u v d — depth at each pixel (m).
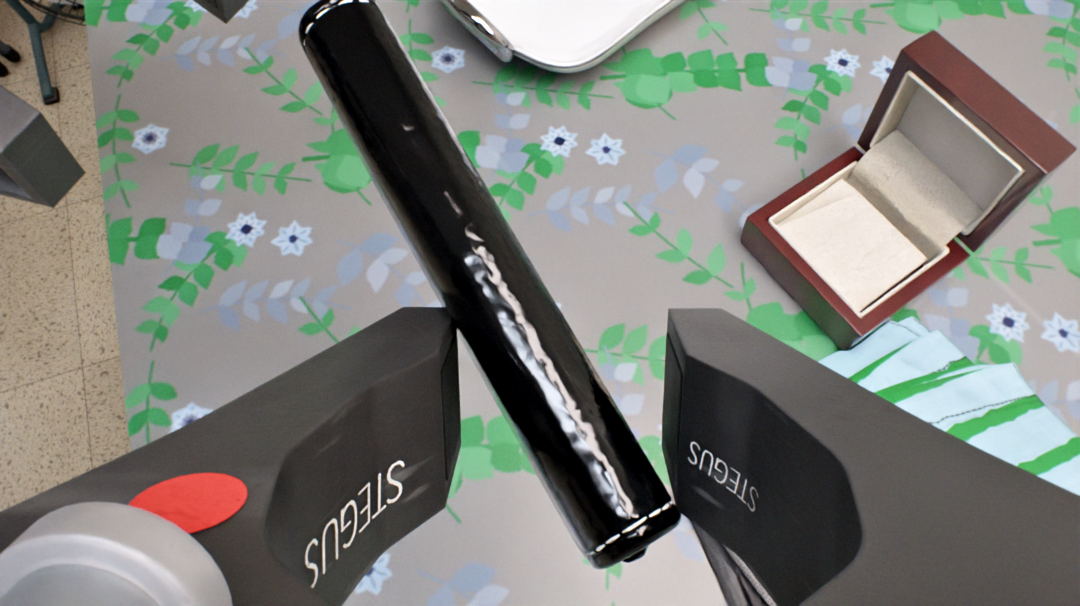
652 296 0.378
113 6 0.464
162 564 0.050
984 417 0.331
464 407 0.356
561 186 0.405
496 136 0.419
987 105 0.306
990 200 0.346
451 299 0.119
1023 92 0.427
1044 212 0.395
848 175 0.387
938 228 0.357
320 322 0.375
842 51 0.441
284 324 0.375
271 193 0.406
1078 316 0.370
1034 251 0.385
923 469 0.080
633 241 0.391
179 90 0.436
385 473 0.107
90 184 1.329
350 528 0.099
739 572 0.316
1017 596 0.062
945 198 0.358
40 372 1.185
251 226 0.398
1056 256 0.384
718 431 0.107
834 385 0.100
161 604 0.051
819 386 0.100
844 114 0.422
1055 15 0.450
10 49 1.414
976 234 0.347
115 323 1.218
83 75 1.430
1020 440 0.327
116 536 0.050
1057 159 0.294
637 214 0.397
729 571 0.318
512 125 0.422
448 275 0.118
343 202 0.403
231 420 0.091
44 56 1.405
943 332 0.368
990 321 0.370
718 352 0.111
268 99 0.432
